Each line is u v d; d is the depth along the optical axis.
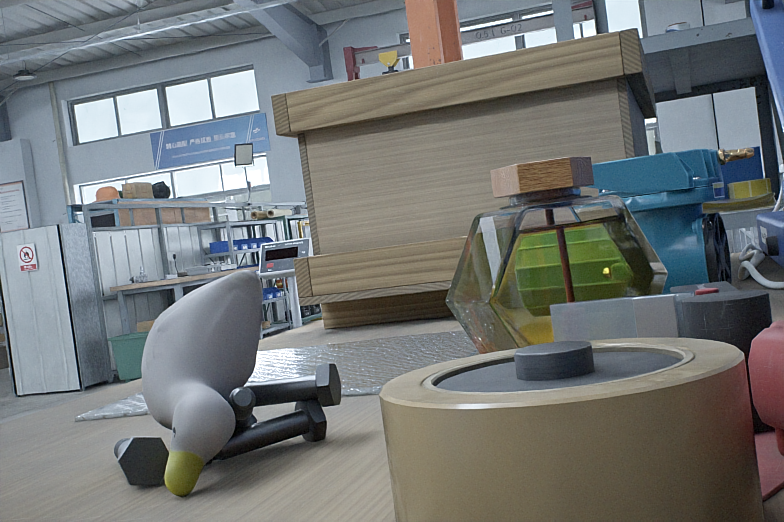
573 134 1.001
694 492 0.244
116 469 0.485
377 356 0.811
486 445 0.246
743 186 2.302
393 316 1.119
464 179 1.037
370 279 1.056
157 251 9.163
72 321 7.785
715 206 2.568
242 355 0.464
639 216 0.809
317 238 1.090
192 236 9.820
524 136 1.015
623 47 0.963
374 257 1.053
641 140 1.226
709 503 0.247
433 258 1.034
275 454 0.470
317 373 0.480
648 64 2.229
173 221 9.700
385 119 1.058
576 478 0.239
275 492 0.395
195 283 8.281
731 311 0.377
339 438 0.488
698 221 0.787
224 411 0.417
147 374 0.457
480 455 0.247
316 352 0.906
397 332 0.994
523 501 0.243
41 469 0.512
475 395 0.260
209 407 0.414
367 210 1.070
